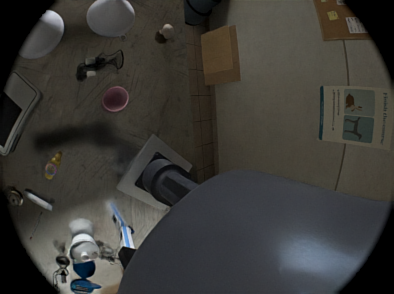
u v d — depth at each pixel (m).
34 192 0.253
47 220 0.275
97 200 0.378
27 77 0.207
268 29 1.048
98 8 0.250
